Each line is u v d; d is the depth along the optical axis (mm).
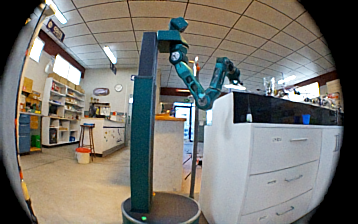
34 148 2520
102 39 3897
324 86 4017
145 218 752
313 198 709
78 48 4217
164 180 1798
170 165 1816
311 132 728
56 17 2359
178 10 2782
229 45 4076
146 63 904
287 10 1898
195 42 4162
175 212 852
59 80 3908
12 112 338
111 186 1766
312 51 2922
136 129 864
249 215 657
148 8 2718
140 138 861
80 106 5690
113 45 4339
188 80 933
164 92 9530
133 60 5600
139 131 863
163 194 1144
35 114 2438
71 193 1300
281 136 699
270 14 2265
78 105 5390
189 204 968
